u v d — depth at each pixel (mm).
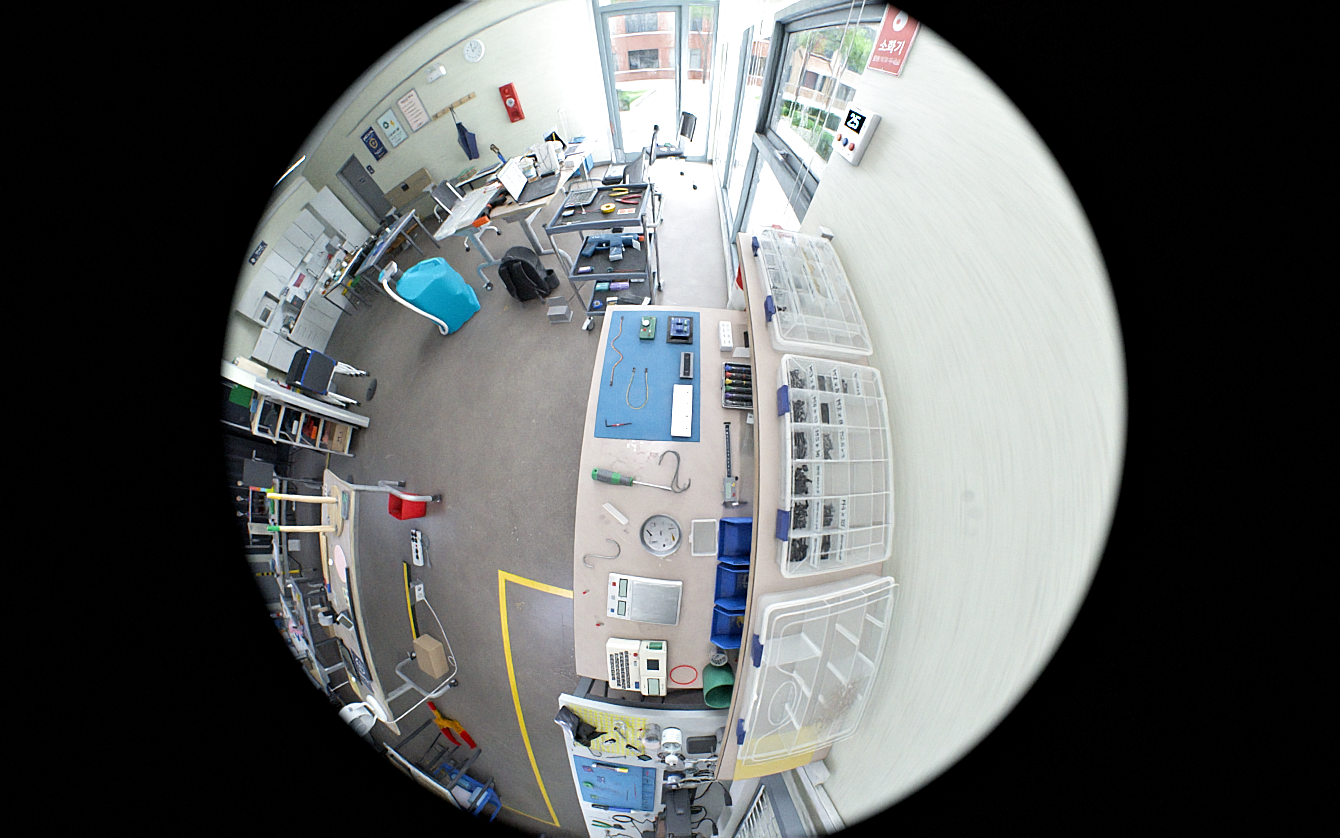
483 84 888
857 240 331
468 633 944
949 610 115
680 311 752
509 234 2026
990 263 102
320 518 981
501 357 1548
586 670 437
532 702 803
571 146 1386
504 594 1076
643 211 838
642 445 635
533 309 1667
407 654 741
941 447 193
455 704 650
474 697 730
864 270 330
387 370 1559
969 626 80
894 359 284
